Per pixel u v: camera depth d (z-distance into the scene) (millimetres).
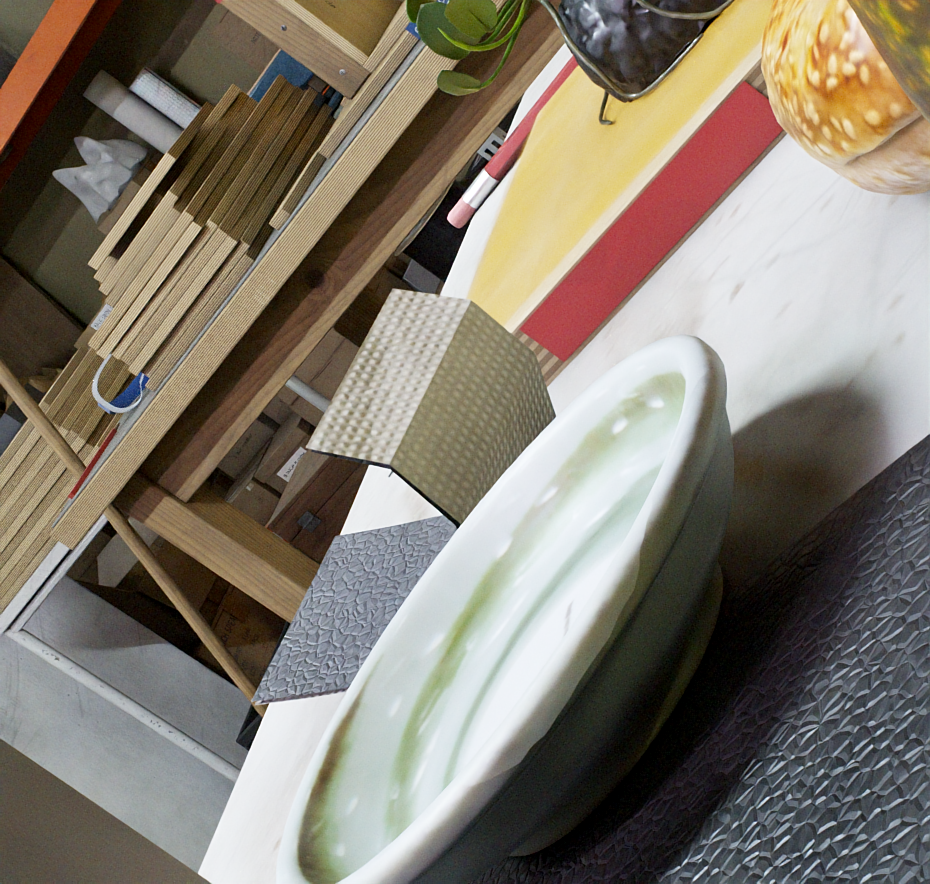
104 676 3503
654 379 276
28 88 4741
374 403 344
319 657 398
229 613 3890
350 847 275
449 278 653
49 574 3197
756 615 243
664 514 225
